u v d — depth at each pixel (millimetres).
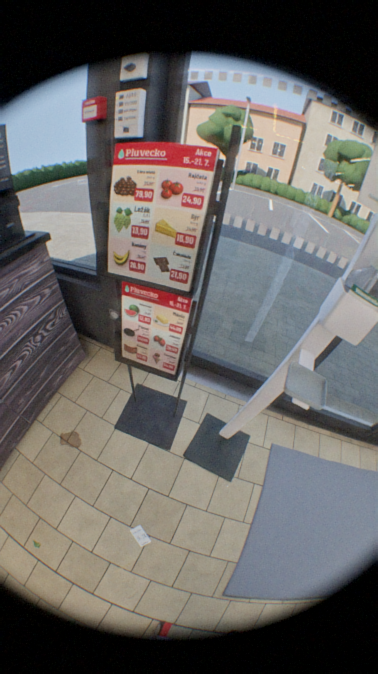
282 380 567
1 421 691
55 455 901
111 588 494
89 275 1070
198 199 305
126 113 362
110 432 1032
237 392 1266
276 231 629
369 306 253
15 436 792
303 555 598
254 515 780
